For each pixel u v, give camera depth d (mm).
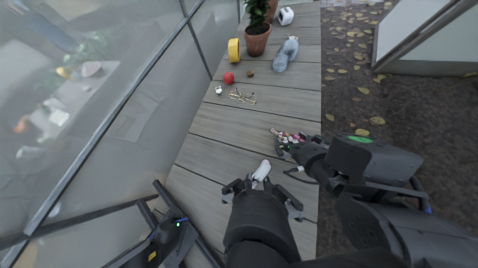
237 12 1034
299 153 241
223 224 323
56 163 236
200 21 576
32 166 205
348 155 139
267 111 441
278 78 495
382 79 1052
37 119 193
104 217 359
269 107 446
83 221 294
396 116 886
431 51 837
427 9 789
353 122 972
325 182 171
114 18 254
